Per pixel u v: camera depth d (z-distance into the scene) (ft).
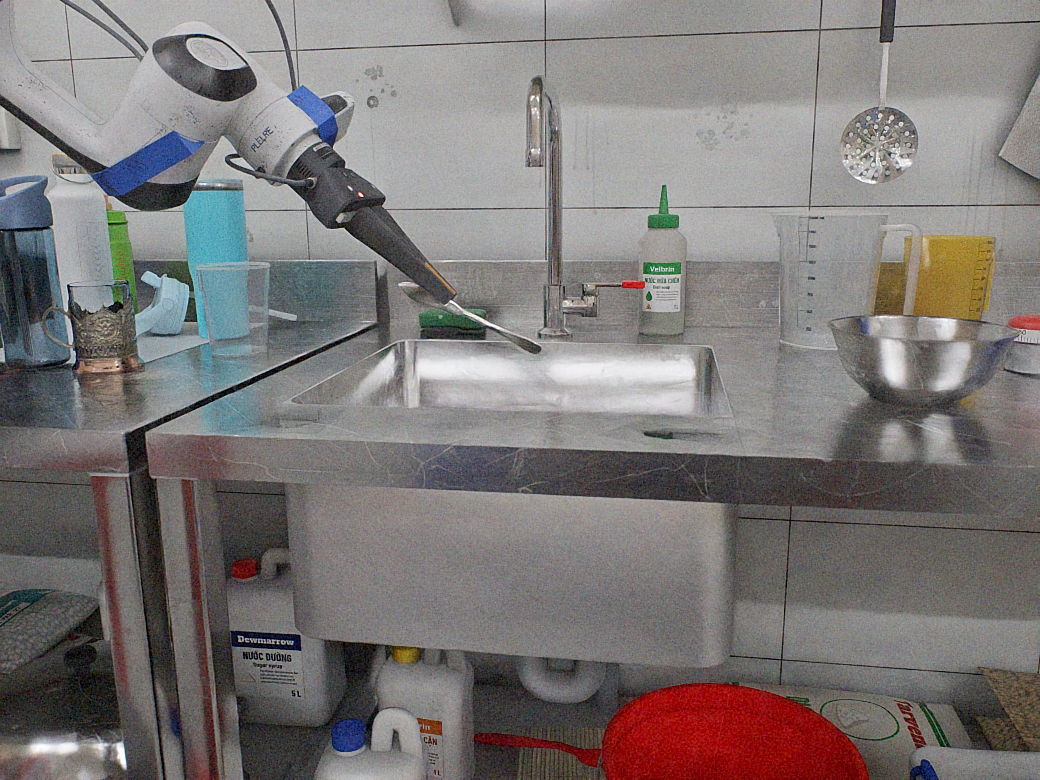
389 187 4.580
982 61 3.994
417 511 2.775
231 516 5.165
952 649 4.608
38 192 3.314
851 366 2.731
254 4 4.495
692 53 4.194
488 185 4.493
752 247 4.340
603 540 2.691
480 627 2.826
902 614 4.612
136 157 2.767
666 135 4.295
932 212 4.166
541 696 3.554
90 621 5.499
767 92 4.174
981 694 4.634
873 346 2.601
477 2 4.309
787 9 4.083
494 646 2.833
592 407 3.987
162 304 4.047
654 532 2.658
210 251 3.946
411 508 2.777
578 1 4.230
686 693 3.523
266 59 4.546
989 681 4.327
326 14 4.445
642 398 3.939
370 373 3.668
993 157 4.071
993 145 4.060
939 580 4.541
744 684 4.505
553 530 2.712
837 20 4.058
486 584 2.790
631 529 2.668
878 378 2.645
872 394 2.756
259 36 4.526
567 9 4.246
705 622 2.699
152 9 4.590
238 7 4.512
